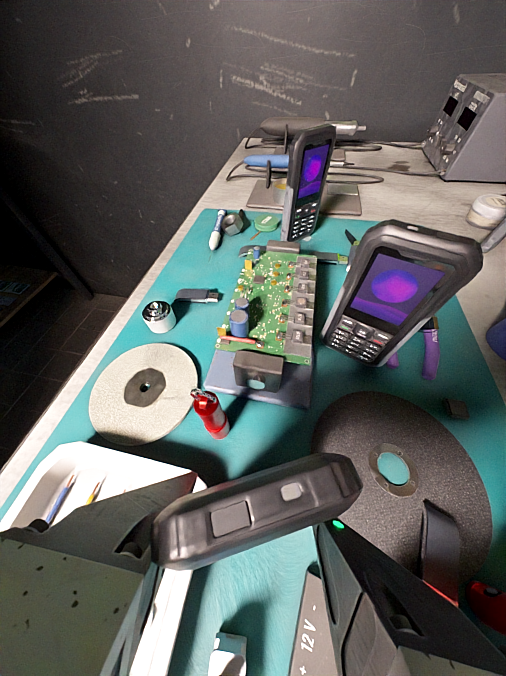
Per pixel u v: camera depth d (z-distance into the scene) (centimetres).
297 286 22.4
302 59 54.5
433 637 5.7
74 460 16.9
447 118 47.0
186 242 35.9
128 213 98.9
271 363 17.0
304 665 11.8
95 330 135.9
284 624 12.9
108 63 62.4
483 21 45.9
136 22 55.6
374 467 17.1
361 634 6.4
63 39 60.7
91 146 80.3
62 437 19.2
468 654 5.5
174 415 19.4
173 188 85.8
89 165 85.8
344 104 58.9
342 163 40.1
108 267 130.7
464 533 14.8
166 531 5.5
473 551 14.3
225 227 34.8
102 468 17.4
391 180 47.2
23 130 81.1
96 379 22.3
